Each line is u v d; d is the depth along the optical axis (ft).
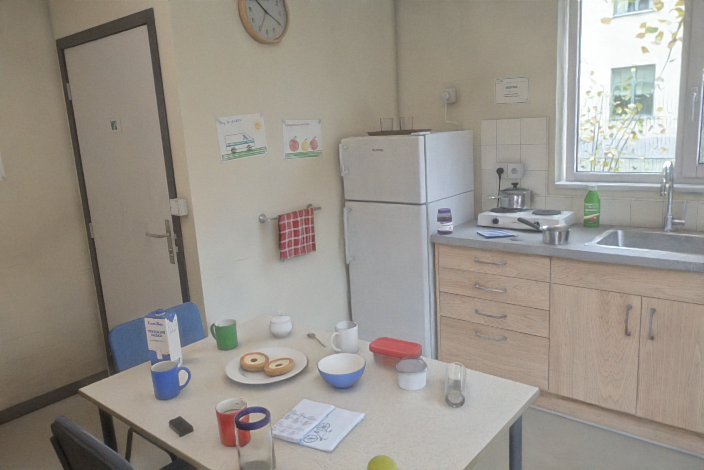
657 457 7.886
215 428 4.821
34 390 10.318
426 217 9.751
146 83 8.324
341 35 10.372
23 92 9.741
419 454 4.272
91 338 11.076
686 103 8.689
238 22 8.522
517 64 10.120
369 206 10.280
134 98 8.628
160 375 5.307
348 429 4.620
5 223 9.700
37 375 10.337
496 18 10.205
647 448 8.105
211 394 5.443
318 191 10.255
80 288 10.818
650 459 7.851
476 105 10.803
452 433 4.526
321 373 5.316
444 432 4.548
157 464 8.448
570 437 8.491
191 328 7.838
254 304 9.276
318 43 9.917
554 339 8.693
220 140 8.447
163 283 9.179
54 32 9.948
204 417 5.017
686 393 7.594
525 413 9.239
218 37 8.264
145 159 8.774
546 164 10.109
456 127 11.179
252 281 9.198
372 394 5.248
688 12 8.490
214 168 8.412
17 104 9.684
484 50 10.476
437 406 4.960
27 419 10.050
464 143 10.508
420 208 9.550
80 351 10.926
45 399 10.468
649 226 9.192
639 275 7.688
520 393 5.099
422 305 9.931
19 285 9.962
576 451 8.137
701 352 7.373
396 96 11.902
